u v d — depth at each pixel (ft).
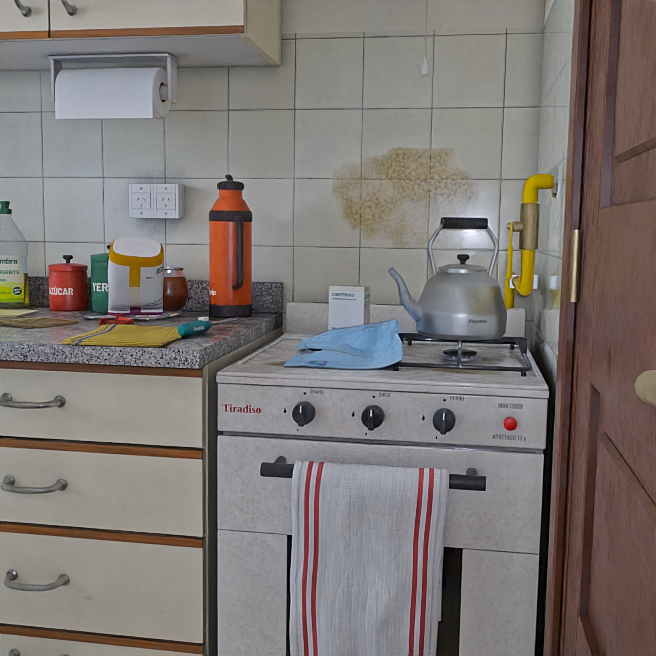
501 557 4.119
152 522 4.419
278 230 6.046
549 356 4.500
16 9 5.168
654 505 2.134
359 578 4.005
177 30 5.007
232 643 4.419
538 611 4.627
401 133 5.819
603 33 3.008
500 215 5.768
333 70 5.850
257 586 4.358
